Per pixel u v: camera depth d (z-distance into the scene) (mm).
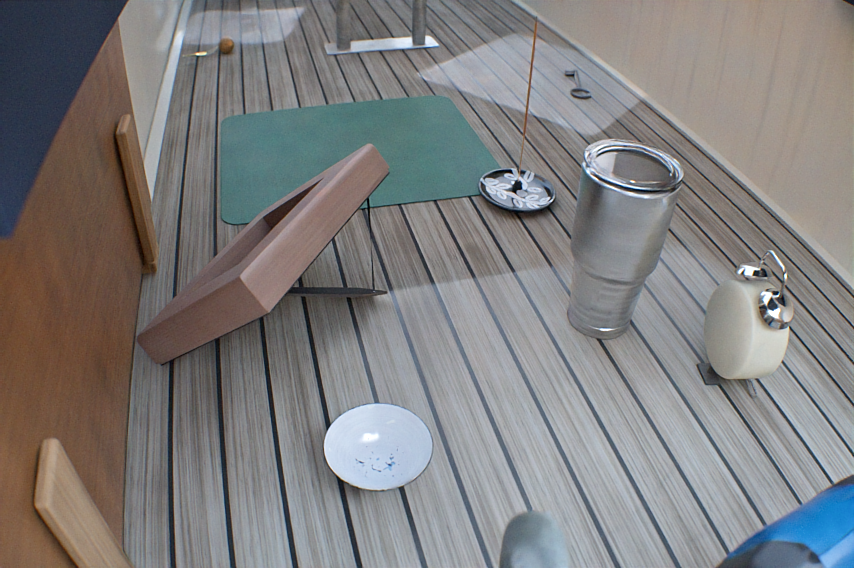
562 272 796
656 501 540
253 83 1250
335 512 530
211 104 1170
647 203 582
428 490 551
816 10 792
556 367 670
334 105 1160
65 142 480
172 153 1018
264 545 501
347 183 658
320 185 666
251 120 1109
